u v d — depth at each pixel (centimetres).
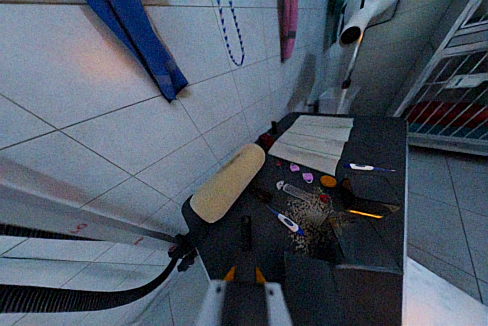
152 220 48.9
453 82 65.8
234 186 34.2
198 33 39.1
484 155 73.5
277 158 51.5
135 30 25.3
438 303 23.0
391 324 17.2
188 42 38.0
